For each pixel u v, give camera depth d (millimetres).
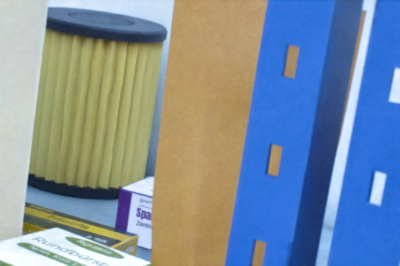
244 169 577
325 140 576
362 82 540
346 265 557
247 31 774
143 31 1045
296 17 552
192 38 770
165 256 797
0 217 826
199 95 776
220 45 772
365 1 1058
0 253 763
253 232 580
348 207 553
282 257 574
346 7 557
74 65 1041
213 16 769
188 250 788
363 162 546
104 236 898
